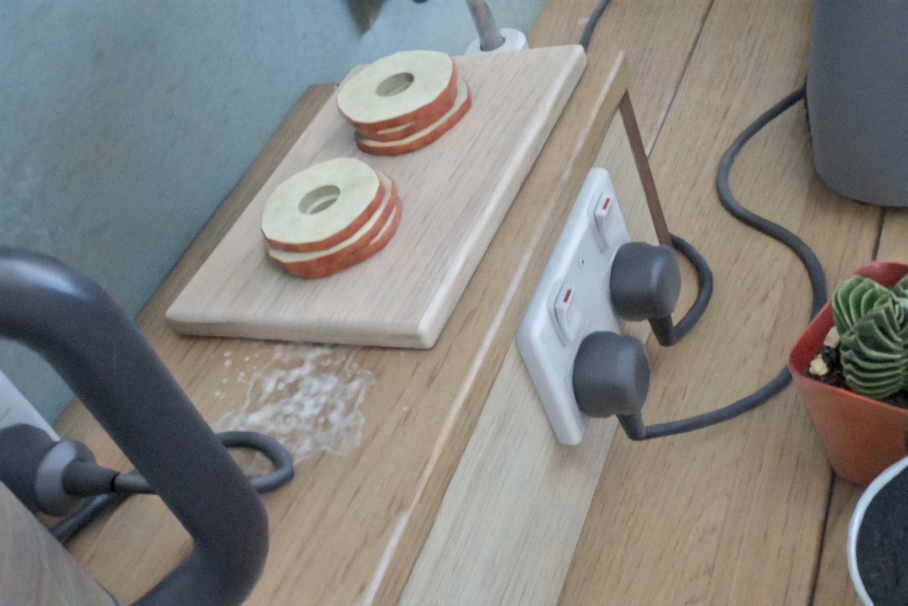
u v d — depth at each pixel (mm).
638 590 507
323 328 472
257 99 634
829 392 463
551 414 503
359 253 488
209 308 506
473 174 512
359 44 722
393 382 448
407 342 454
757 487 525
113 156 543
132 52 554
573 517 532
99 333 261
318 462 430
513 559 477
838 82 582
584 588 517
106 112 540
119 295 547
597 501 550
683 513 528
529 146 518
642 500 541
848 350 462
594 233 525
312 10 679
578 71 560
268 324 486
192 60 590
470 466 443
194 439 287
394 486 407
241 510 303
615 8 899
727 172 692
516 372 478
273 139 633
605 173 539
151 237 565
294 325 479
